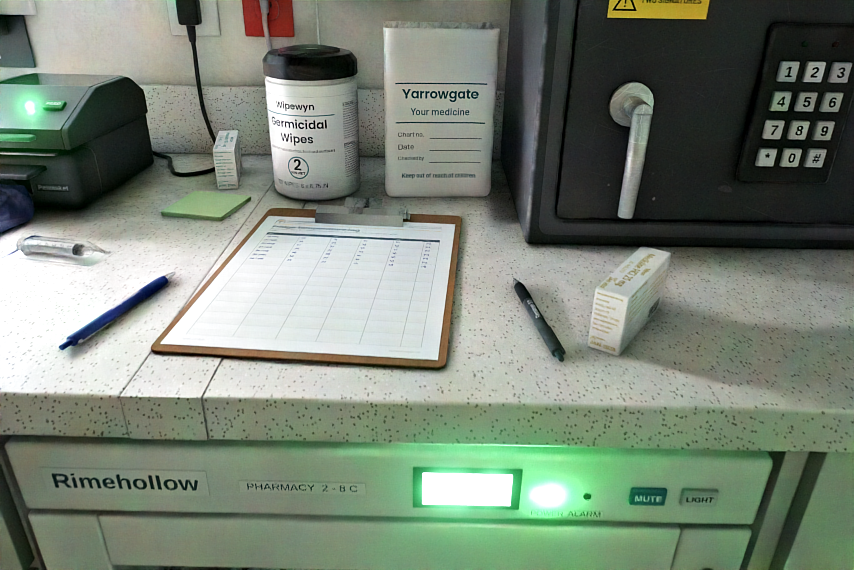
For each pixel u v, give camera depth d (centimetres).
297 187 80.4
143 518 53.7
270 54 75.8
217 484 51.8
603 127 64.4
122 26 92.8
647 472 50.6
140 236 70.6
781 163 64.5
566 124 64.4
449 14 91.5
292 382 47.1
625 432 46.1
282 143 78.7
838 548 54.0
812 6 59.2
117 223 73.8
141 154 88.6
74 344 50.7
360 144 98.2
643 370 49.1
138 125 87.4
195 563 55.9
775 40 59.7
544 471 50.7
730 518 52.7
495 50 75.9
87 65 95.3
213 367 48.6
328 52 76.0
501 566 55.5
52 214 76.0
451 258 66.0
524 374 48.4
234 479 51.6
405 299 57.9
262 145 98.5
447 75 76.9
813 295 60.5
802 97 61.5
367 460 50.5
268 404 45.5
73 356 49.7
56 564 56.2
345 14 91.7
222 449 50.4
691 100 63.1
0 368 48.1
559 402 45.4
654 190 67.2
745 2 59.2
